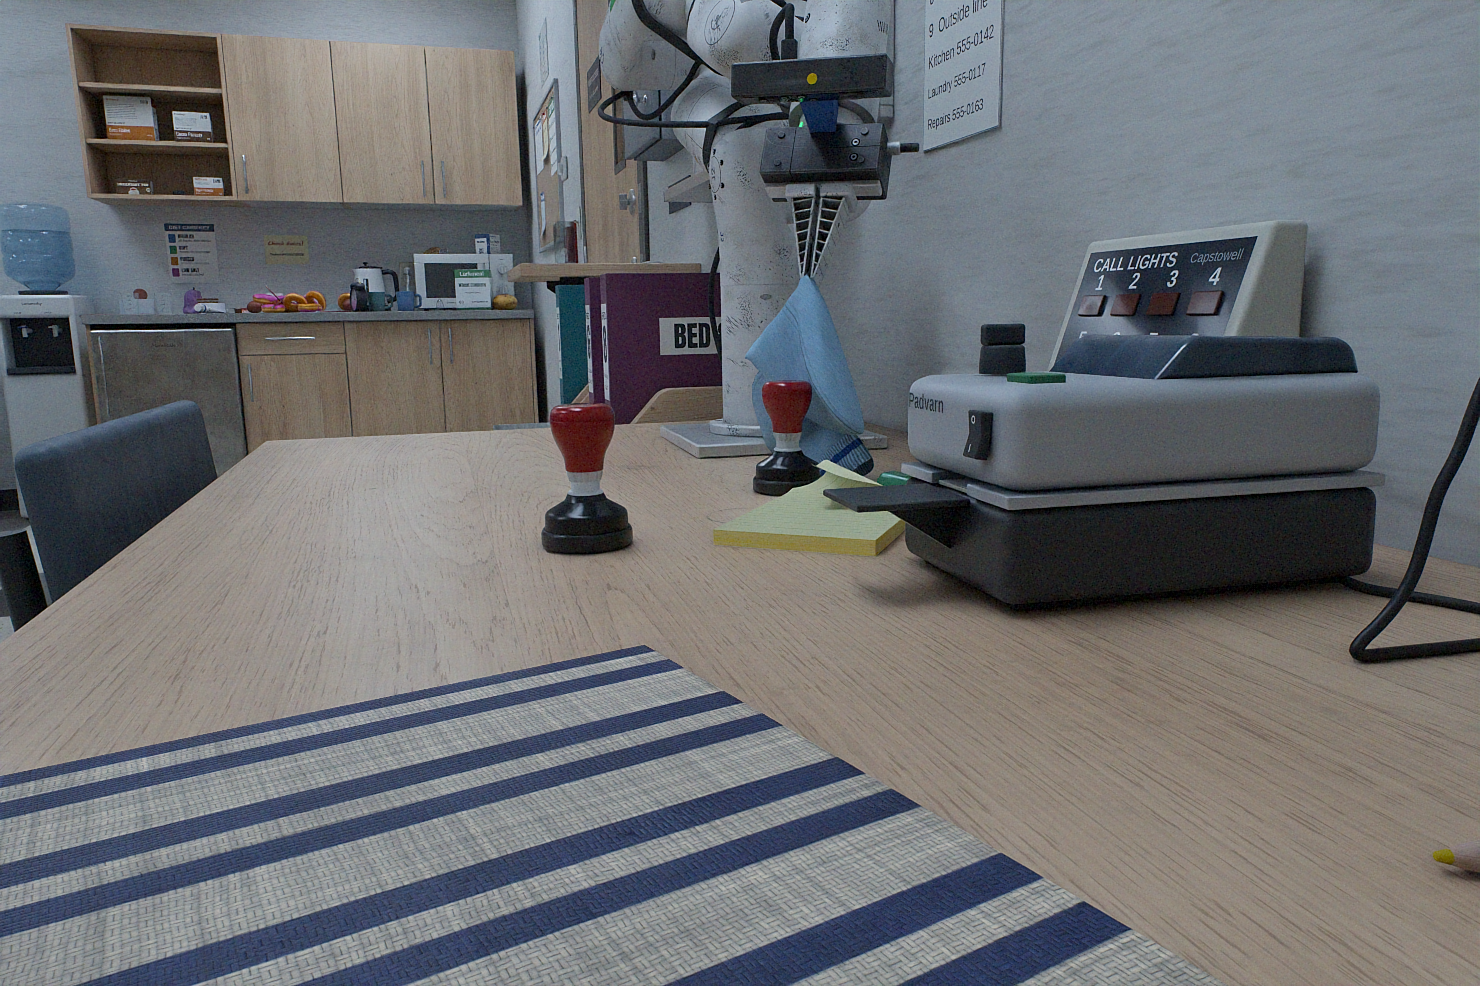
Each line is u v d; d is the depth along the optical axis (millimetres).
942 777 316
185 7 4902
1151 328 718
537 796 304
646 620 483
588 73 3206
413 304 4895
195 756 337
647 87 1264
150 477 870
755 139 1042
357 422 4843
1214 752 331
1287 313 651
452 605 514
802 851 270
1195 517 488
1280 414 490
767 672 410
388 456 1072
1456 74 562
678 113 1209
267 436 4744
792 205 867
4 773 333
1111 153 839
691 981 219
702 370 1440
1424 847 273
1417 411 595
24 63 4762
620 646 446
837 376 817
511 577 567
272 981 222
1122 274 765
